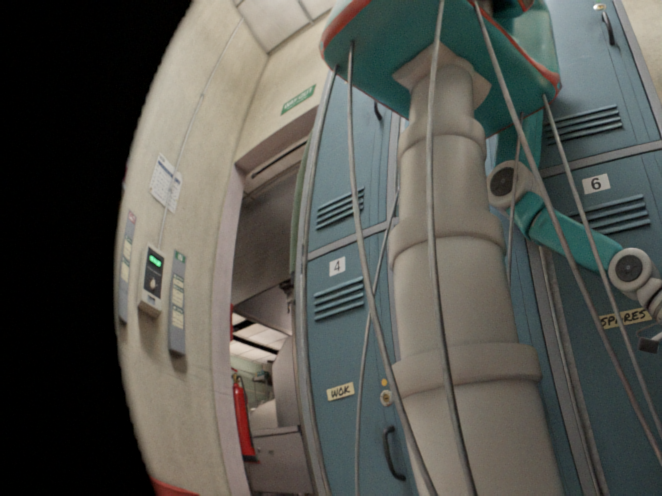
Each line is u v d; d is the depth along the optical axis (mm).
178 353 932
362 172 923
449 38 523
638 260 692
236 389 1384
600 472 743
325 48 443
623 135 931
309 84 1623
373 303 313
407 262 438
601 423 769
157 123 662
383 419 762
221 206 1429
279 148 1666
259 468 2253
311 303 829
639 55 997
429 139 353
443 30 505
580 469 742
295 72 1672
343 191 910
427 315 418
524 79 661
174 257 989
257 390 6535
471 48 557
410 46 506
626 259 697
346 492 711
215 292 1325
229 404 1266
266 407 2391
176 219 1006
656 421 513
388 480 726
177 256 1016
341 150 948
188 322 1072
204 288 1244
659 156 916
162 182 839
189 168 1094
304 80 1639
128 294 526
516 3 601
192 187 1141
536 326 818
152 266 735
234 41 1291
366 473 727
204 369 1140
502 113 721
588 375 793
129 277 543
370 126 965
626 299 832
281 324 3546
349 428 753
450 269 438
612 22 1039
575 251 728
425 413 382
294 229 935
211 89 1179
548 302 827
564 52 1008
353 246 868
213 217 1353
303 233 873
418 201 467
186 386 959
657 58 1554
